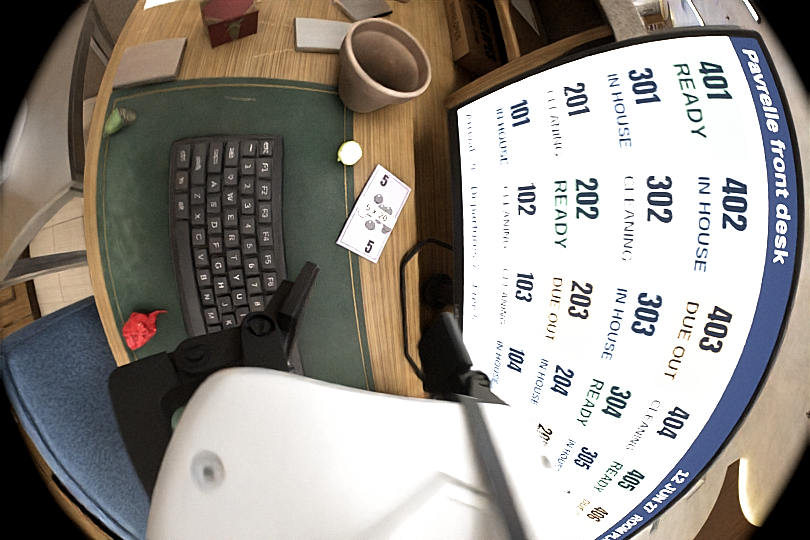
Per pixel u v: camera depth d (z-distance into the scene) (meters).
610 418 0.123
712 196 0.058
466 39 0.302
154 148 0.121
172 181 0.138
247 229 0.191
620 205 0.113
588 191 0.131
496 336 0.227
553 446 0.168
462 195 0.240
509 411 0.058
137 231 0.126
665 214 0.087
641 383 0.105
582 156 0.128
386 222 0.309
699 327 0.071
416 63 0.212
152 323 0.137
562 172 0.144
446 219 0.385
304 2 0.166
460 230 0.252
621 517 0.085
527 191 0.174
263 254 0.205
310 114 0.225
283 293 0.080
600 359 0.135
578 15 0.215
